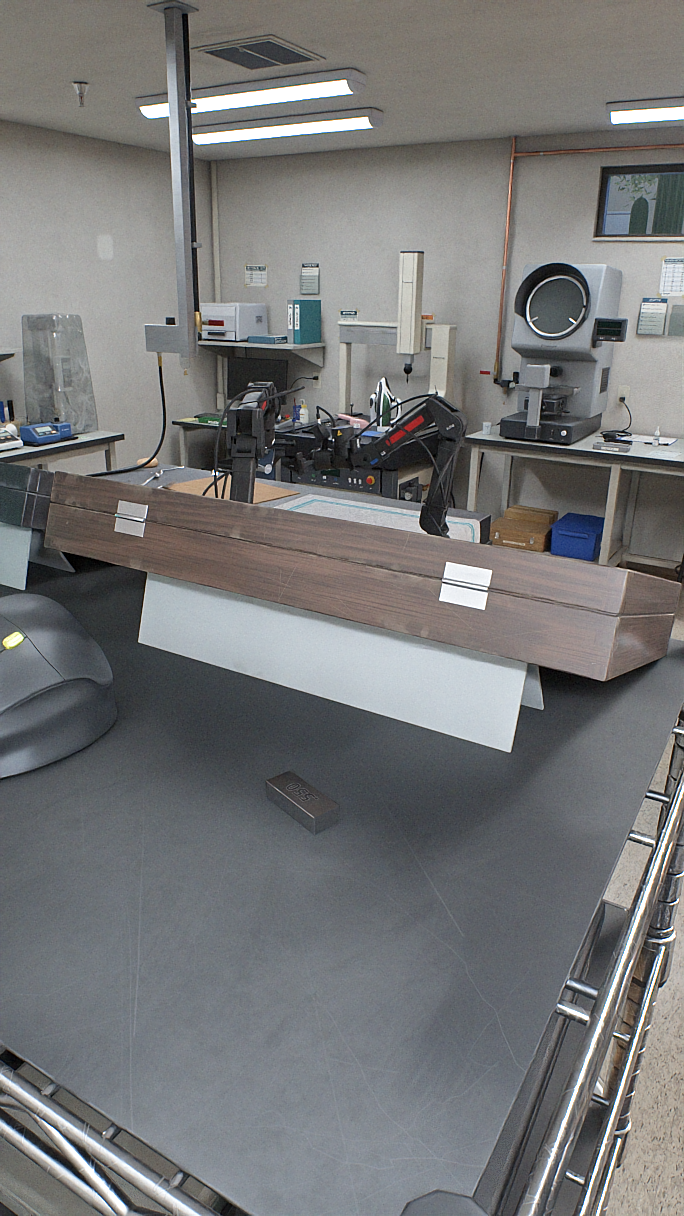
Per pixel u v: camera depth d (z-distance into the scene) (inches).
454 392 214.24
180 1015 9.98
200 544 17.05
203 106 147.10
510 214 193.03
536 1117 17.97
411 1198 7.95
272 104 157.73
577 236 186.92
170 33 102.84
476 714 16.16
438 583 14.47
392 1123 8.69
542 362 185.05
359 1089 9.07
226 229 234.47
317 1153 8.37
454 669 16.37
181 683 18.40
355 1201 7.91
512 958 10.92
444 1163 8.28
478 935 11.32
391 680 17.06
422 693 16.72
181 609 19.78
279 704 17.55
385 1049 9.57
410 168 201.82
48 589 23.93
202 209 231.87
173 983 10.45
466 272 202.78
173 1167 15.79
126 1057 9.40
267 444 88.98
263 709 17.33
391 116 167.27
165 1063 9.34
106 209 202.53
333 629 17.71
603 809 14.13
